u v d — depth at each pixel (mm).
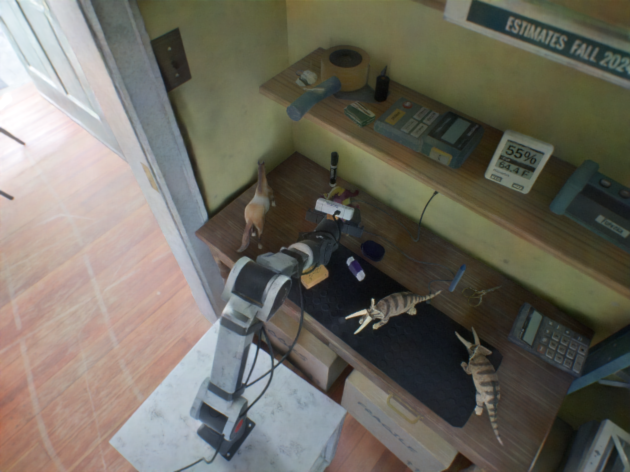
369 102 905
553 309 1034
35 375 1659
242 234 1165
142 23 739
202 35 882
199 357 985
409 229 1178
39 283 1906
